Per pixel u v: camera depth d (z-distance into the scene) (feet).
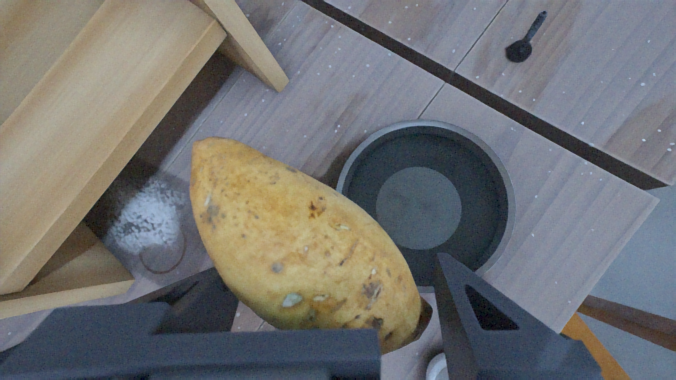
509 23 0.863
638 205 0.722
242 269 0.295
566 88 0.800
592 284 0.711
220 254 0.303
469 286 0.356
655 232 2.899
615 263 2.913
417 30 0.915
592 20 0.819
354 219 0.351
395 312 0.344
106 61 0.697
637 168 0.736
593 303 1.996
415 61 0.959
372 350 0.218
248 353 0.223
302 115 0.940
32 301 0.704
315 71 0.960
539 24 0.717
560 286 0.722
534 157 0.785
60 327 0.254
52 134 0.688
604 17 0.815
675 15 0.783
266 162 0.337
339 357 0.216
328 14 1.065
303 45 0.986
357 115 0.904
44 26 0.869
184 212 0.962
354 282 0.317
